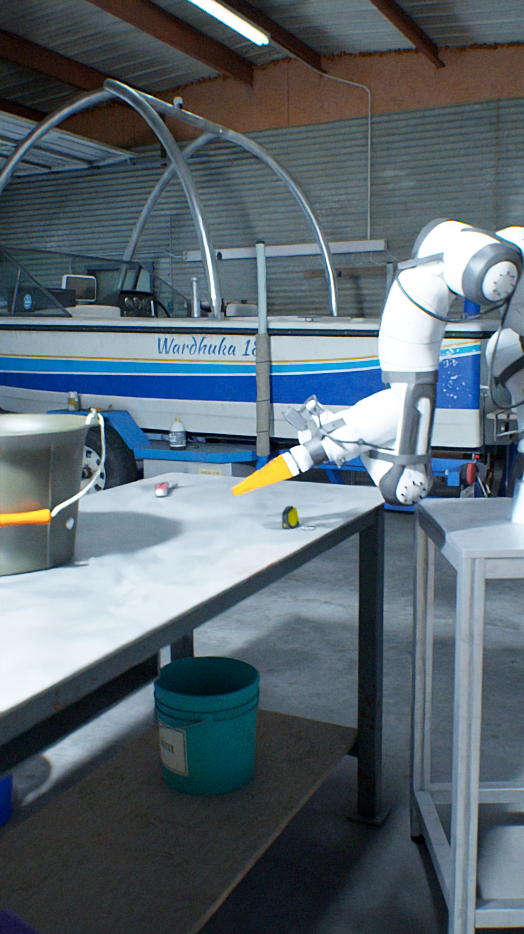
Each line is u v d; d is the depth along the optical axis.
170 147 5.221
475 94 8.486
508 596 4.036
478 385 4.642
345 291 9.361
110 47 8.572
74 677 1.069
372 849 2.072
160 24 7.853
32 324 5.779
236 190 9.760
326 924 1.811
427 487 1.589
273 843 2.101
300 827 2.168
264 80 9.430
